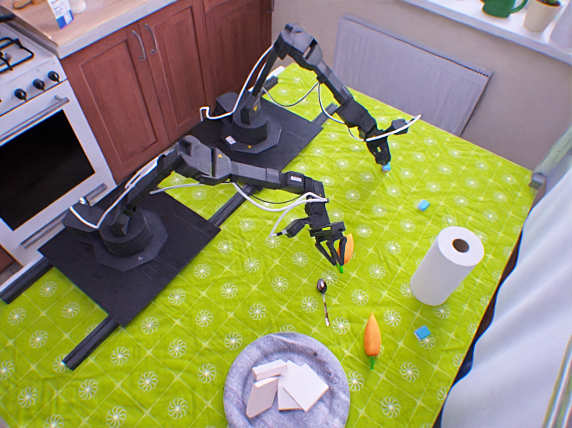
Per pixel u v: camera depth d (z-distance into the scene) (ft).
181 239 3.822
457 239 3.154
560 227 3.000
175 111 7.334
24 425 2.945
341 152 4.728
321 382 3.005
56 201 6.036
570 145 4.035
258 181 3.210
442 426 2.995
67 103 5.335
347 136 4.894
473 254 3.058
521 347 2.413
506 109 6.326
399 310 3.575
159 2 5.669
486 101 6.454
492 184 4.493
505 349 2.761
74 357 3.162
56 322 3.428
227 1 6.893
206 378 3.193
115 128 6.392
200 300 3.588
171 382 3.167
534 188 4.467
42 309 3.494
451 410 2.893
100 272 3.593
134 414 3.020
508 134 6.575
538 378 1.879
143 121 6.802
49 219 6.103
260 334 3.418
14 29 5.245
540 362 1.935
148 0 5.595
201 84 7.518
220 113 4.864
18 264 6.420
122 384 3.146
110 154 6.587
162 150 7.895
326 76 3.664
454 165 4.652
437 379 3.227
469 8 5.668
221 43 7.352
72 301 3.547
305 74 5.625
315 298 3.626
